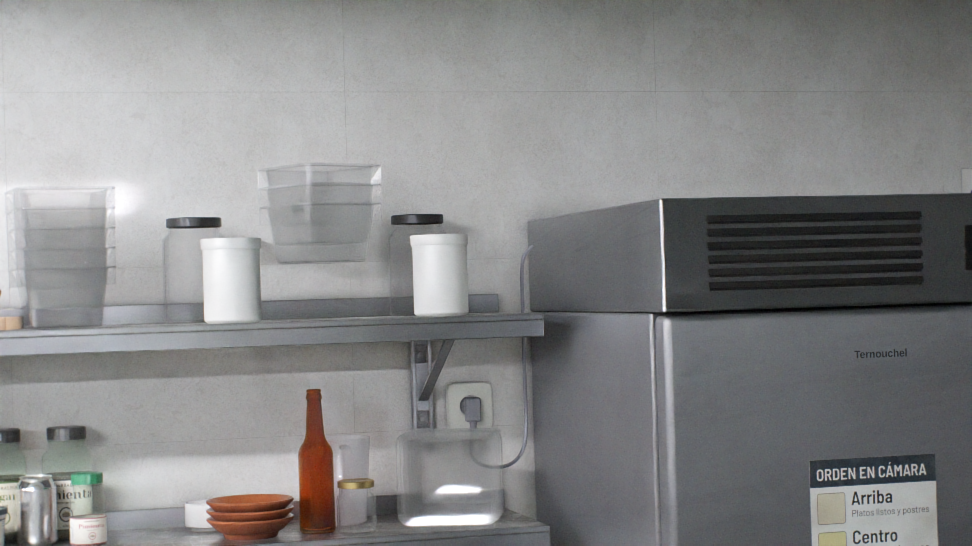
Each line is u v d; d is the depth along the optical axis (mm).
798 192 3575
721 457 2749
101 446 3227
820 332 2794
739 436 2757
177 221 3112
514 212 3427
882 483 2815
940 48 3658
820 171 3588
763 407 2768
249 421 3294
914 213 2840
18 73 3200
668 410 2733
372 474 3350
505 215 3422
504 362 3418
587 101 3467
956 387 2851
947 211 2856
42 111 3210
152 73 3259
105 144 3237
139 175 3251
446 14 3399
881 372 2819
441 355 3196
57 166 3215
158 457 3252
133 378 3243
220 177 3287
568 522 3223
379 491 3353
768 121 3561
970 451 2856
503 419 3415
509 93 3428
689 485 2735
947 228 2856
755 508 2762
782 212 2785
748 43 3553
